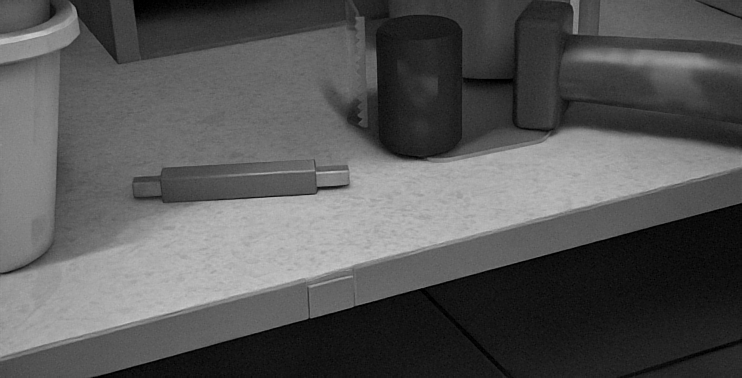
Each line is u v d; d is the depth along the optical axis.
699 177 0.471
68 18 0.387
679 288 0.853
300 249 0.429
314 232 0.440
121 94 0.572
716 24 0.633
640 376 0.760
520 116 0.509
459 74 0.484
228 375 0.775
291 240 0.435
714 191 0.475
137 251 0.432
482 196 0.462
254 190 0.465
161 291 0.406
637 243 0.914
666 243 0.912
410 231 0.438
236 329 0.405
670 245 0.909
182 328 0.396
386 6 0.672
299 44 0.628
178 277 0.414
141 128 0.534
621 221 0.460
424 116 0.481
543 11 0.498
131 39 0.606
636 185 0.466
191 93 0.570
